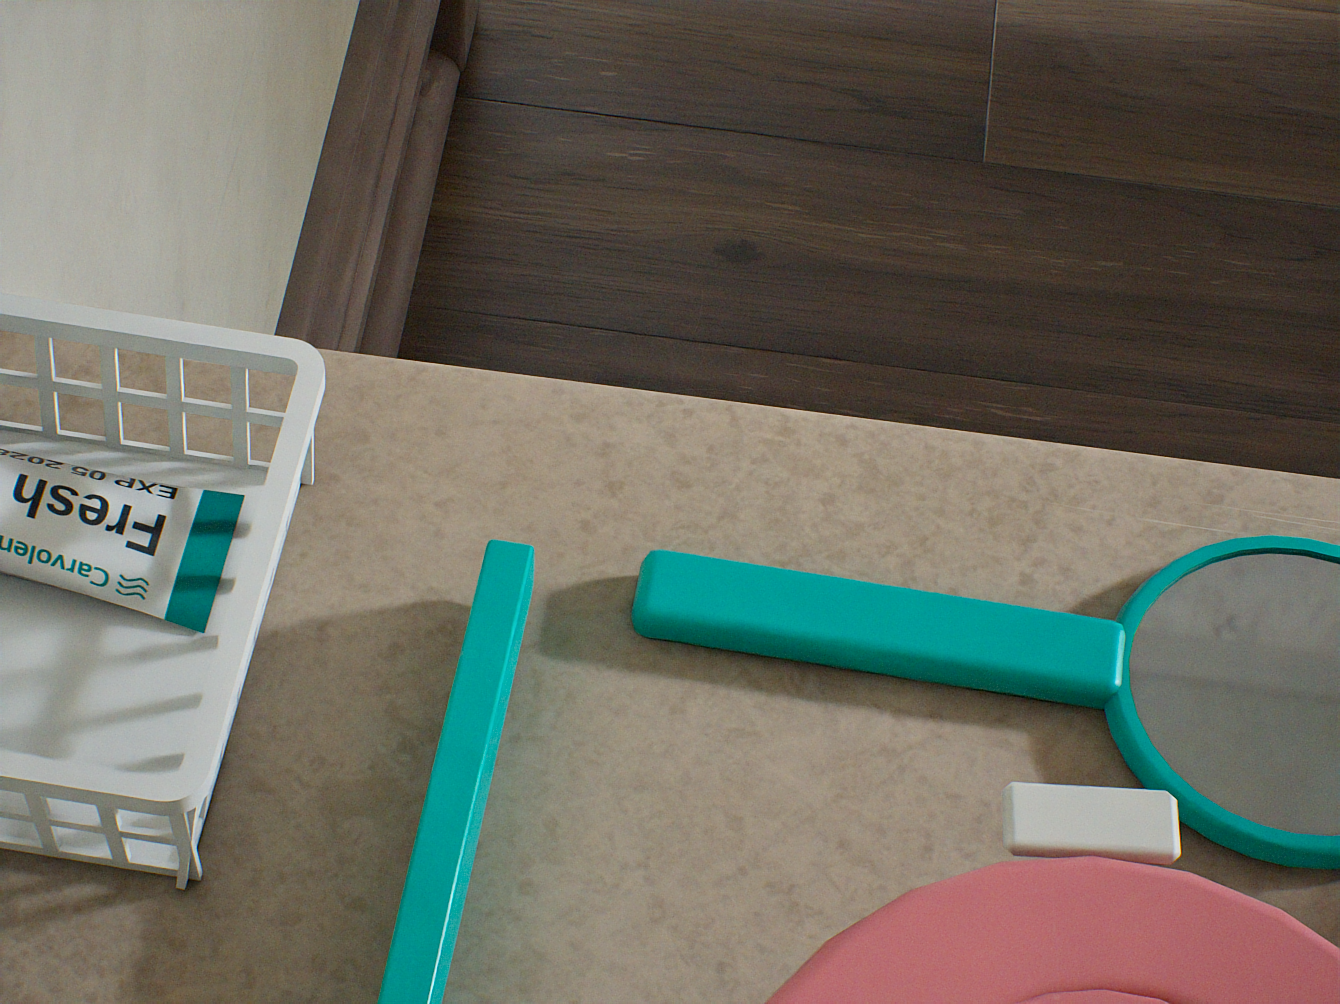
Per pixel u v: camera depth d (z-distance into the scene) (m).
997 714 0.730
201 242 1.439
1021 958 0.584
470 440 0.769
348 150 1.772
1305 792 0.713
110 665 0.720
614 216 1.990
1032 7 2.124
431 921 0.661
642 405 0.779
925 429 0.780
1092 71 2.091
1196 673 0.731
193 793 0.654
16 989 0.673
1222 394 1.931
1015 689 0.728
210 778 0.659
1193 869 0.708
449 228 1.976
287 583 0.741
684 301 1.951
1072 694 0.726
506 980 0.681
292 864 0.696
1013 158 2.040
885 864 0.704
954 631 0.730
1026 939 0.587
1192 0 2.137
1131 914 0.591
